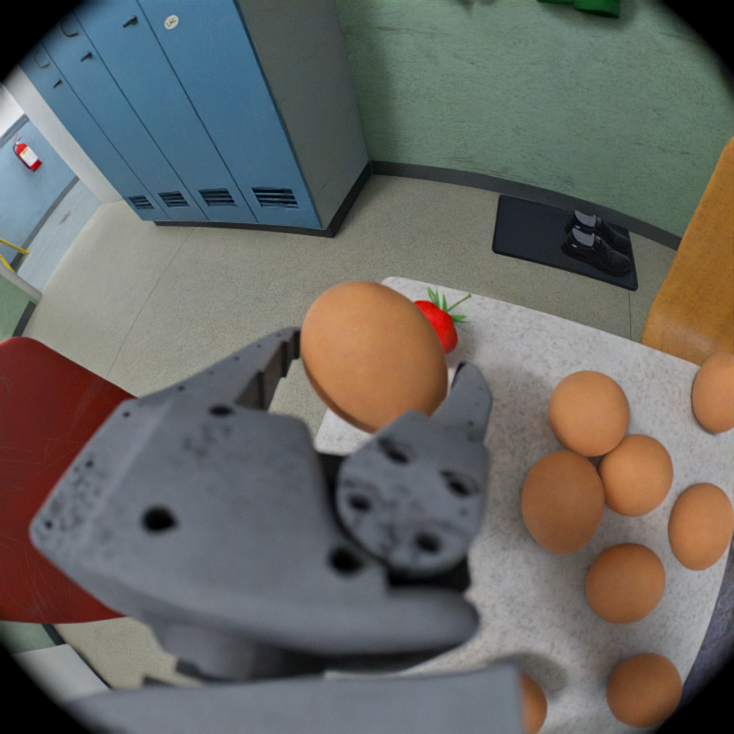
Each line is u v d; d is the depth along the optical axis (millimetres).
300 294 1162
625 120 686
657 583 92
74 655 632
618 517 145
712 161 590
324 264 1200
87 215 1949
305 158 892
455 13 602
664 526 135
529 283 1043
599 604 104
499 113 899
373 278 1140
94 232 1766
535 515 131
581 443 131
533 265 1069
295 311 1137
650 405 165
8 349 203
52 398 255
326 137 950
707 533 96
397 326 89
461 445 52
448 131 1052
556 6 458
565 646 121
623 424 122
